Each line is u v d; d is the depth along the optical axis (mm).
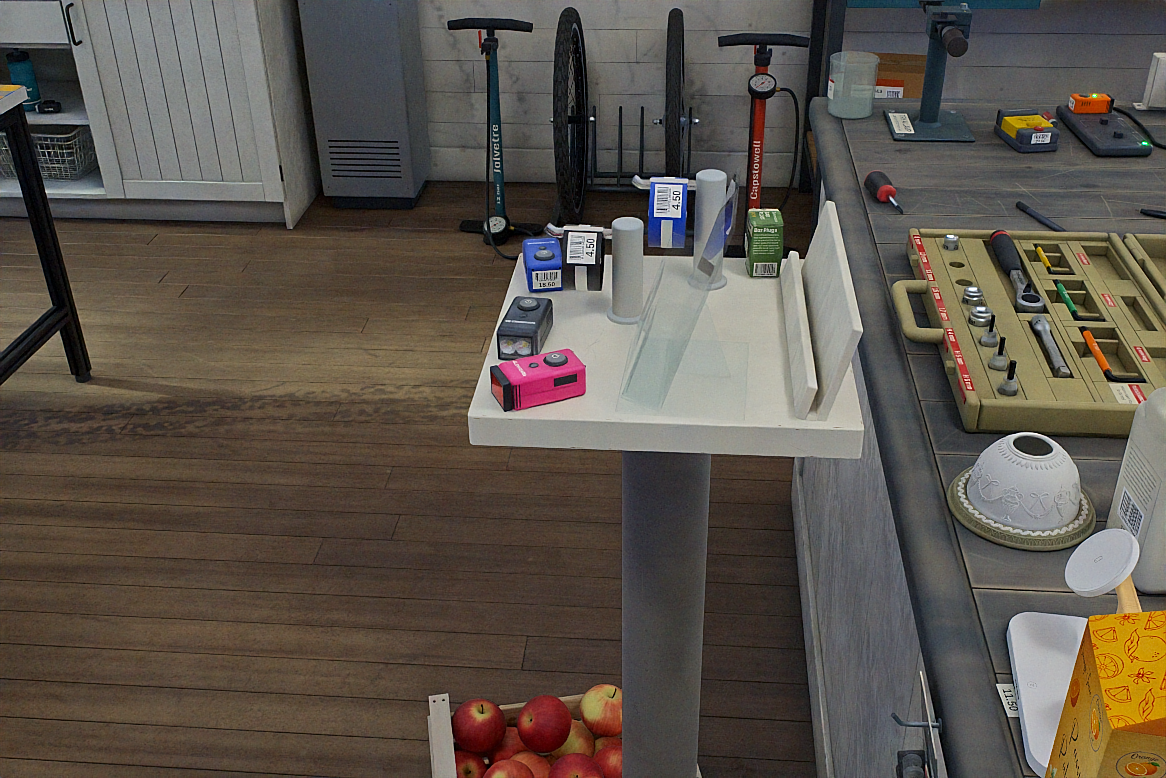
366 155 3928
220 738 2063
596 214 3988
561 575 2420
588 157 4168
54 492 2684
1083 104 2018
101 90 3707
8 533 2559
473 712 1814
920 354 1381
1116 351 1356
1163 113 2087
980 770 865
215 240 3847
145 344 3263
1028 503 1074
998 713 916
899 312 1398
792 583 2389
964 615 1005
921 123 2027
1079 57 3871
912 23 3861
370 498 2649
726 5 3881
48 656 2240
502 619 2310
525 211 4017
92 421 2934
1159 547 990
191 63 3645
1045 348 1328
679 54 3435
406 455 2791
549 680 2171
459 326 3329
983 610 1010
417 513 2601
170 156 3807
